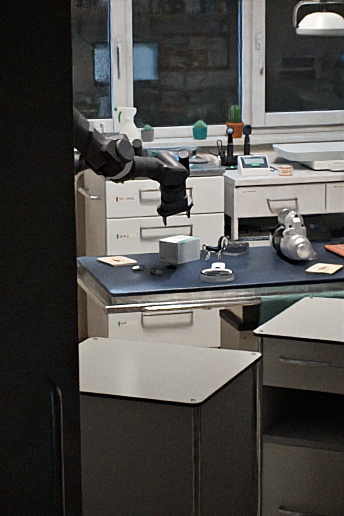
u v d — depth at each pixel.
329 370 3.609
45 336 2.158
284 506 3.728
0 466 2.178
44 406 2.178
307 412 3.894
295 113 6.924
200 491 3.138
